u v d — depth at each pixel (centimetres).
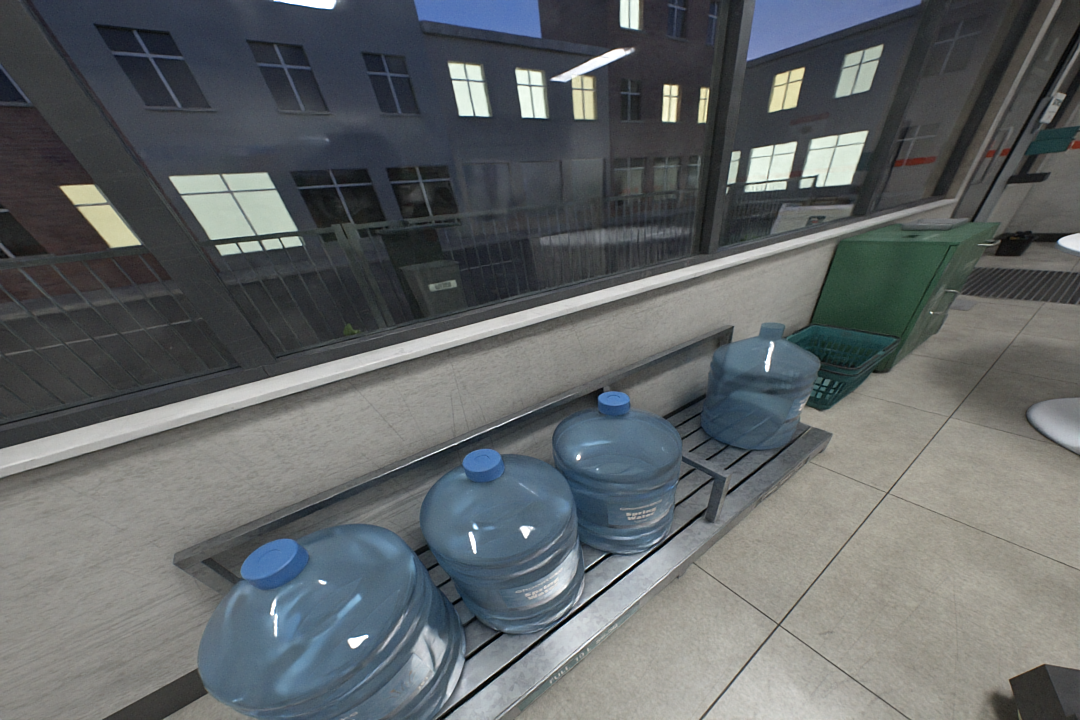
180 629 64.8
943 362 167.9
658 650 73.6
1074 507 94.3
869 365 130.4
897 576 82.5
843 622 75.1
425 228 197.3
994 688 63.7
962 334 192.8
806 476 112.3
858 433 128.3
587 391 95.0
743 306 130.6
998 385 147.2
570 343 88.7
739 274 119.3
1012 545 86.6
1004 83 192.0
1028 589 77.6
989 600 76.4
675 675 69.5
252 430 57.0
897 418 133.9
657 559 82.8
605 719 64.7
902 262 139.0
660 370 117.9
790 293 148.6
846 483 108.3
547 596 64.4
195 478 55.5
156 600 60.2
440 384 72.8
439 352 69.5
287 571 43.8
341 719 46.1
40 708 57.4
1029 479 103.6
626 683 69.1
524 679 64.3
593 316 89.1
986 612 74.4
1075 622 71.4
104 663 59.9
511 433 91.0
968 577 80.9
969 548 86.9
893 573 83.2
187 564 56.9
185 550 57.7
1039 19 176.6
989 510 95.7
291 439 61.0
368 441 69.4
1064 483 101.3
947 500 99.7
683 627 77.0
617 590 77.2
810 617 76.5
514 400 86.5
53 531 48.6
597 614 73.2
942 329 200.8
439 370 71.3
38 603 51.2
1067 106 313.2
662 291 100.2
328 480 68.2
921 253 133.9
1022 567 81.8
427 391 71.9
